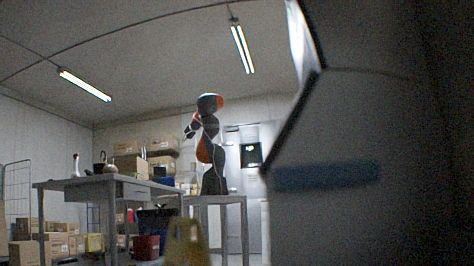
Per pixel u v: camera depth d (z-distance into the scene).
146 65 3.683
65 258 3.726
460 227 0.319
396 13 0.613
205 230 2.136
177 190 2.879
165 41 3.126
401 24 0.607
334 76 0.753
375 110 0.699
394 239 0.660
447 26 0.546
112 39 3.010
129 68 3.737
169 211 3.217
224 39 3.085
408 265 0.621
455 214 0.555
